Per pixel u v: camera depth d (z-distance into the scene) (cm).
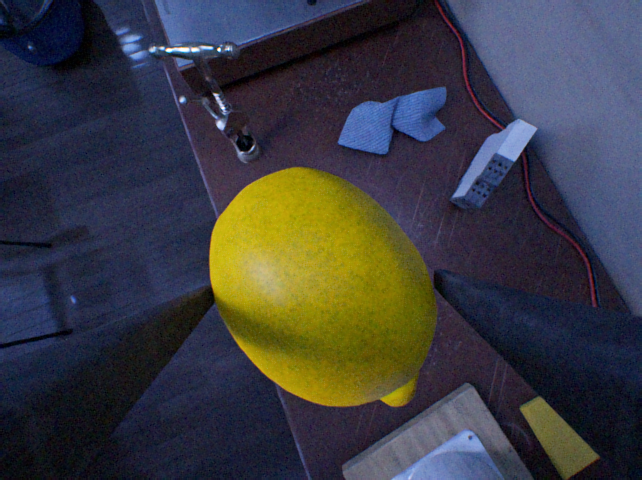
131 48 147.9
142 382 6.1
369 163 42.3
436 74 44.7
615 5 29.2
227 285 8.3
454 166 41.9
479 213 40.6
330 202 8.1
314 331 7.2
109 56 147.3
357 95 44.4
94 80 145.1
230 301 8.3
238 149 39.5
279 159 42.7
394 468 33.5
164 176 134.7
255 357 8.6
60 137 139.6
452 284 8.7
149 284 125.7
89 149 138.1
